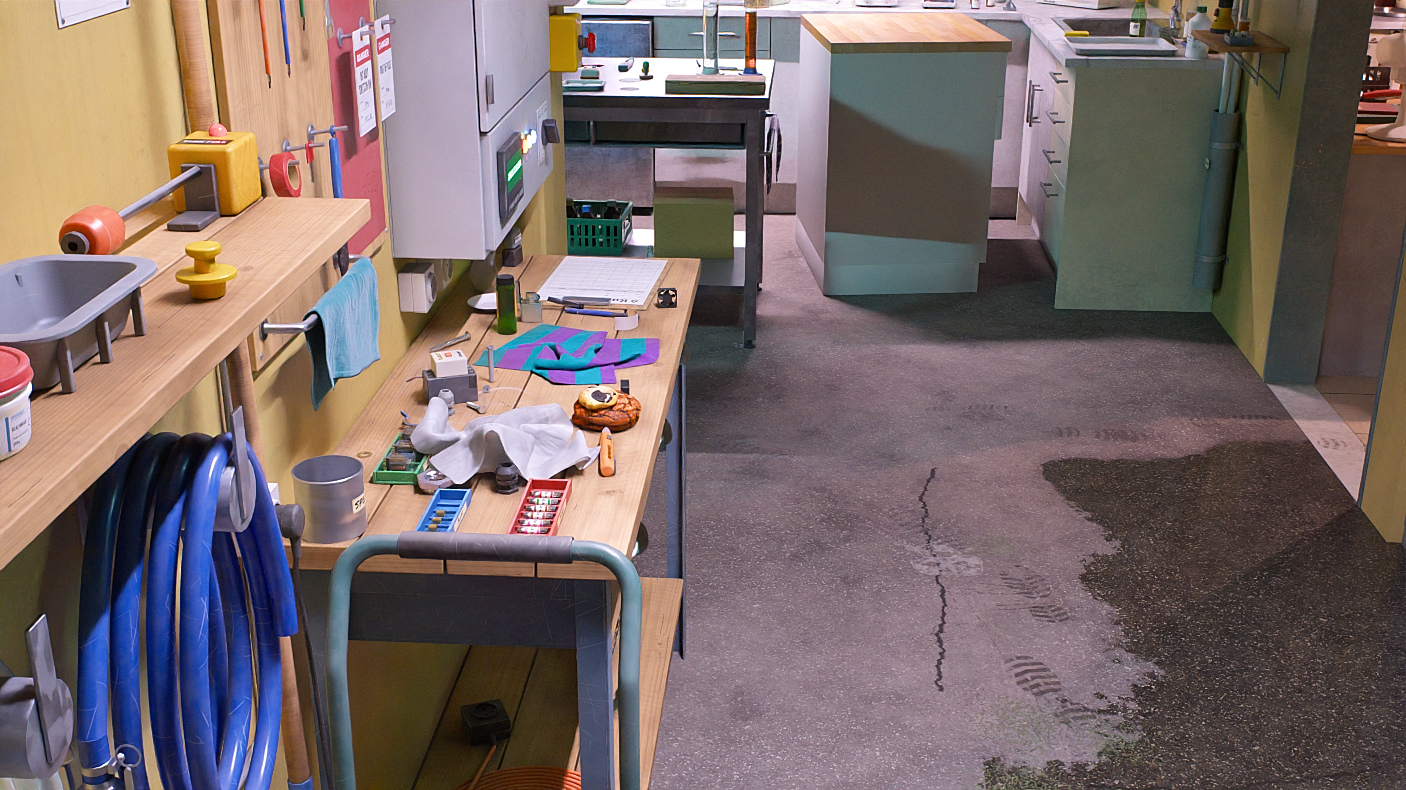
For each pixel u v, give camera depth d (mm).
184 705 1378
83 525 1421
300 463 1931
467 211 2431
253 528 1561
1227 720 3127
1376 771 2965
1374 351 4947
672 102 4903
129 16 1495
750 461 4335
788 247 6384
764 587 3647
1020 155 6677
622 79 5183
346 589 1785
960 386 4889
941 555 3802
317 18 2020
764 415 4657
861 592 3625
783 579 3684
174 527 1383
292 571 2024
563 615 1990
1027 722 3118
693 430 4545
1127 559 3785
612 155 6760
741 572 3717
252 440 1679
